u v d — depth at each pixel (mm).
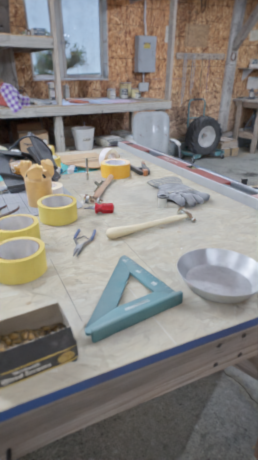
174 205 940
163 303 509
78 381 404
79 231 772
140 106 3909
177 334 474
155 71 4950
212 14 5037
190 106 5505
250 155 5633
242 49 5558
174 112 5399
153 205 941
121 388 468
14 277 578
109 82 4674
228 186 1003
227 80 5588
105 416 479
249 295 500
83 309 524
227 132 6032
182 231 783
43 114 3409
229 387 1483
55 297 552
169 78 3962
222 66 5498
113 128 4982
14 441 421
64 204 876
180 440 1273
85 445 1256
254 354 584
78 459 1214
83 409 452
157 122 3844
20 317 440
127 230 750
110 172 1168
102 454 1228
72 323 495
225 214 878
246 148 6156
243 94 5959
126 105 3817
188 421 1340
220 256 620
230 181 1050
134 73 4802
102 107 3686
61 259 665
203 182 1095
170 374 504
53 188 977
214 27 5140
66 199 866
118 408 484
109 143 3988
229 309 525
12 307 530
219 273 595
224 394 1451
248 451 1246
